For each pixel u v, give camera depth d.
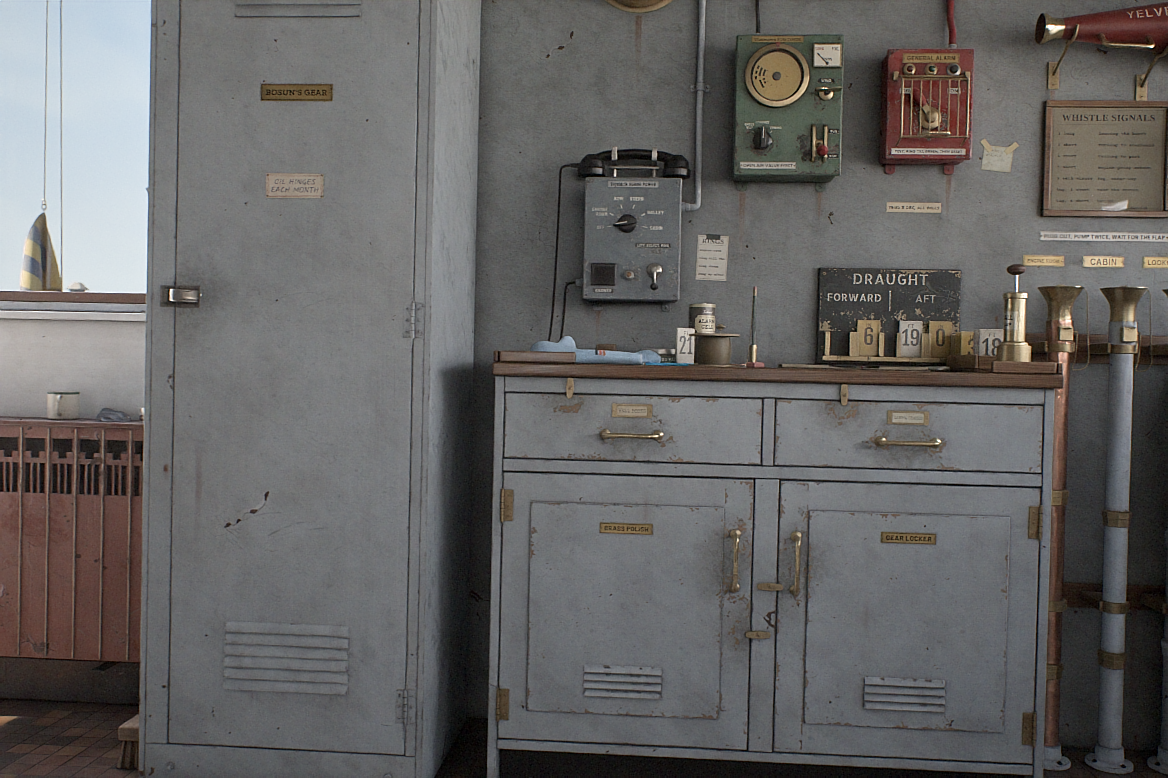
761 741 2.099
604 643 2.115
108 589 2.476
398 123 2.057
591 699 2.119
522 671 2.133
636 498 2.110
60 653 2.487
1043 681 2.056
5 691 2.630
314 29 2.067
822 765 2.140
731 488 2.096
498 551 2.133
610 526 2.110
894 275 2.461
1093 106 2.427
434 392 2.103
